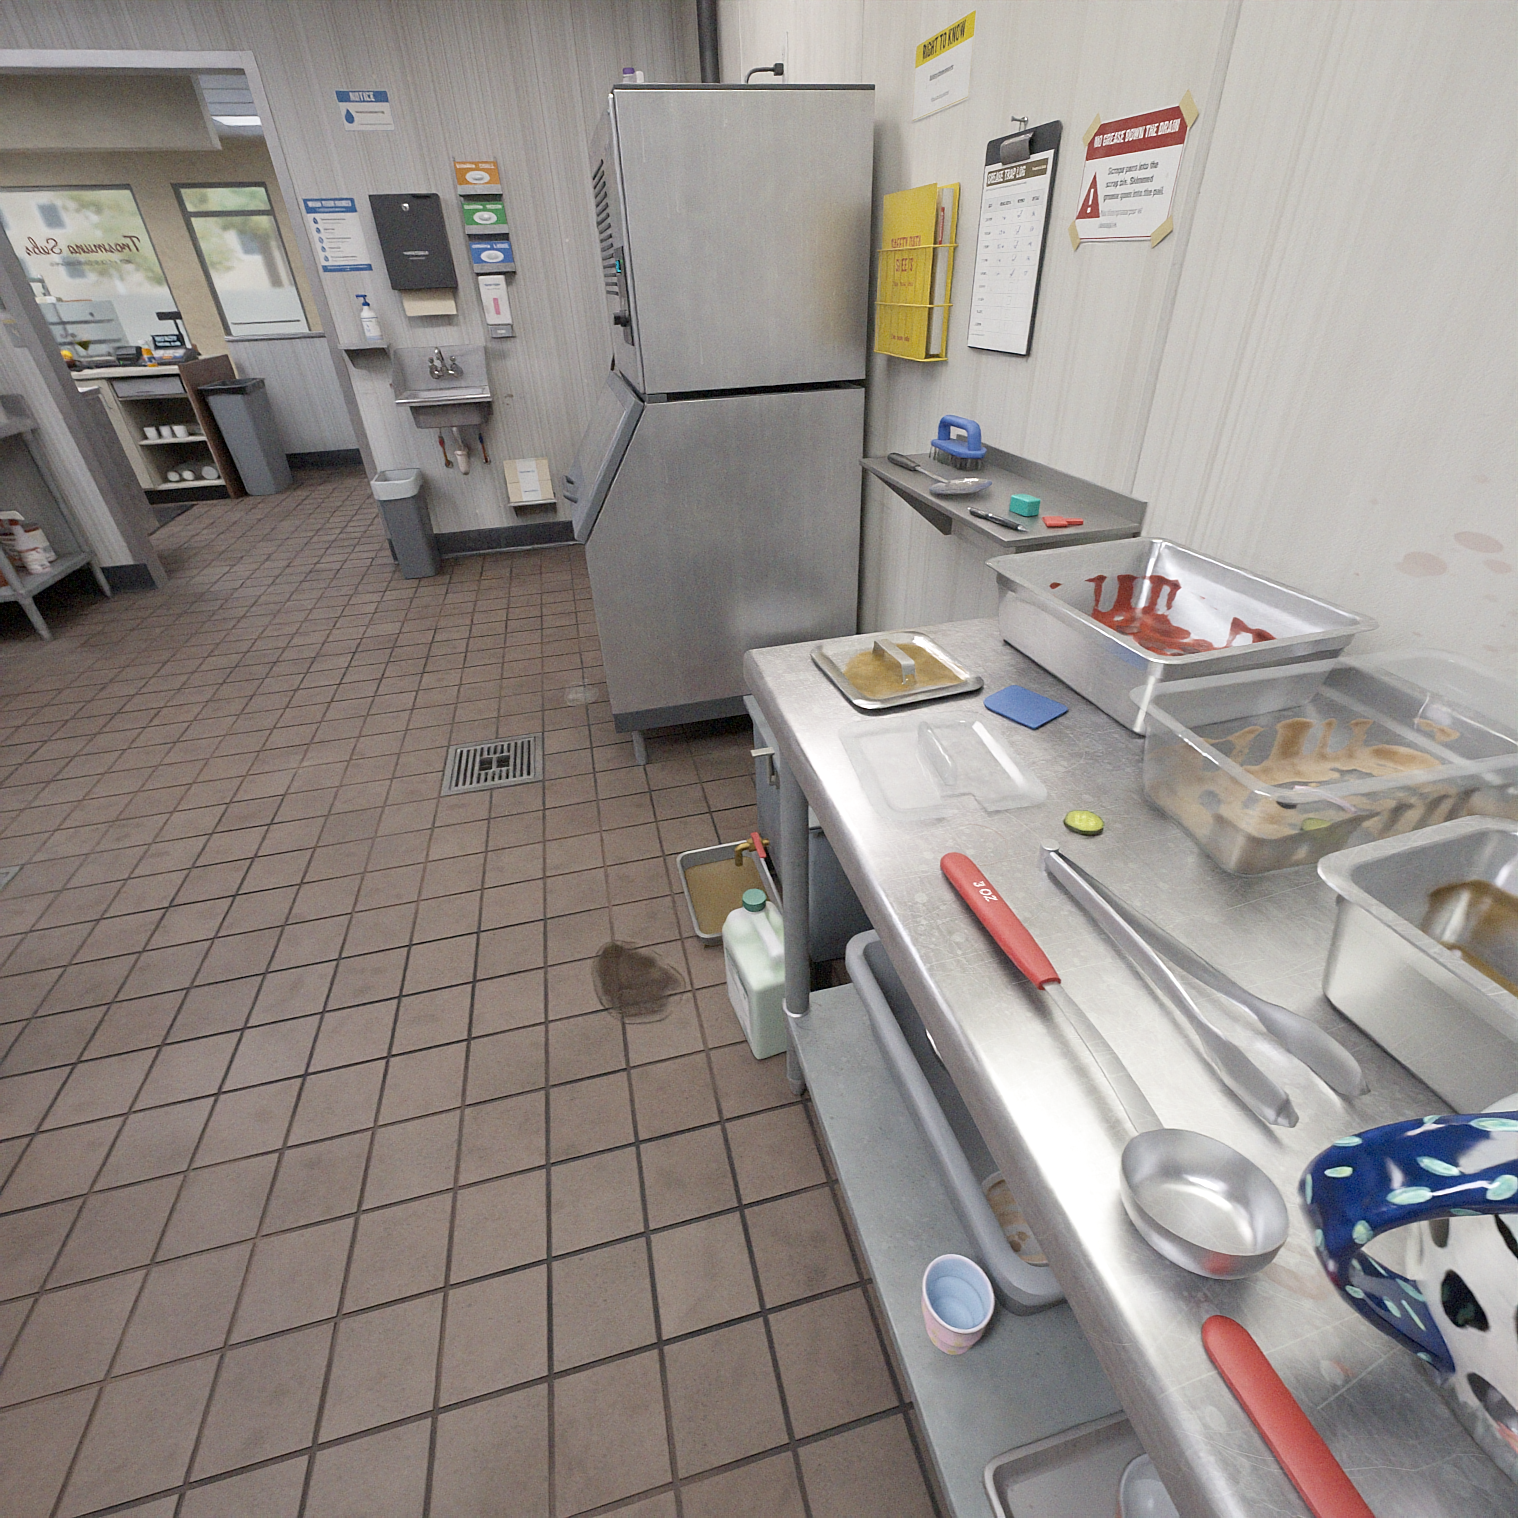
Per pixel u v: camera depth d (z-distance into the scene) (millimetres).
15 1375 1102
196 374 5438
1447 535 728
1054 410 1275
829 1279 1168
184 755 2572
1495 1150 244
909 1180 1054
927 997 518
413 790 2348
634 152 1583
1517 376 655
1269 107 831
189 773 2474
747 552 2092
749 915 1452
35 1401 1078
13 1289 1198
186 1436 1036
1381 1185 257
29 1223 1283
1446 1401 318
